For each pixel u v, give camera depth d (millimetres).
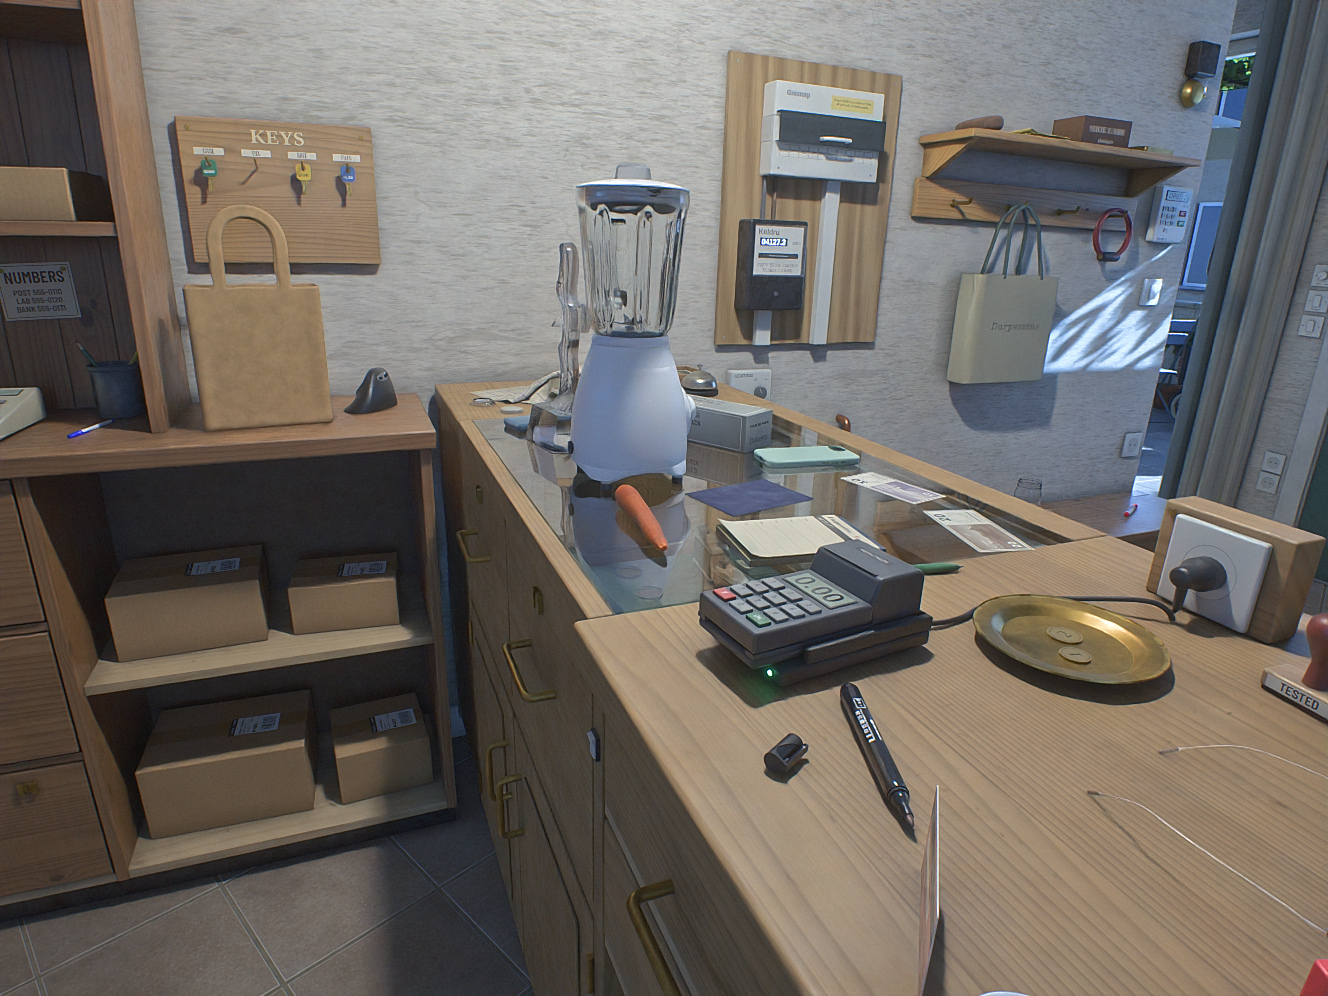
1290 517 3167
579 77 1611
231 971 1308
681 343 1889
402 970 1329
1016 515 954
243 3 1352
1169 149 2111
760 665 549
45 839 1318
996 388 2333
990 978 337
